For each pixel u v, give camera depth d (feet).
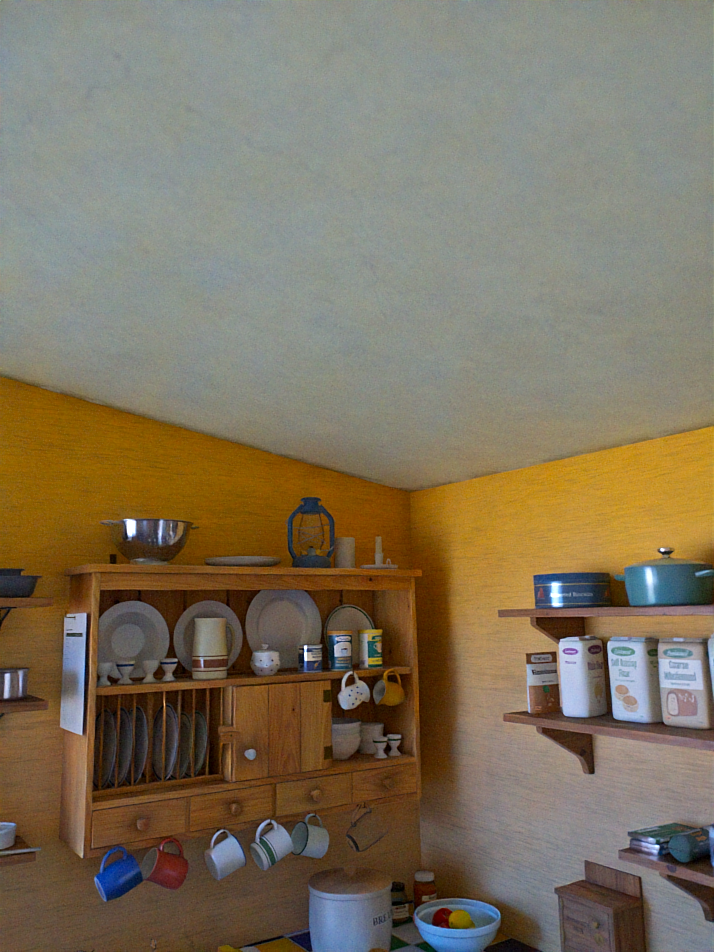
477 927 7.783
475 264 4.530
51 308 5.767
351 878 7.675
